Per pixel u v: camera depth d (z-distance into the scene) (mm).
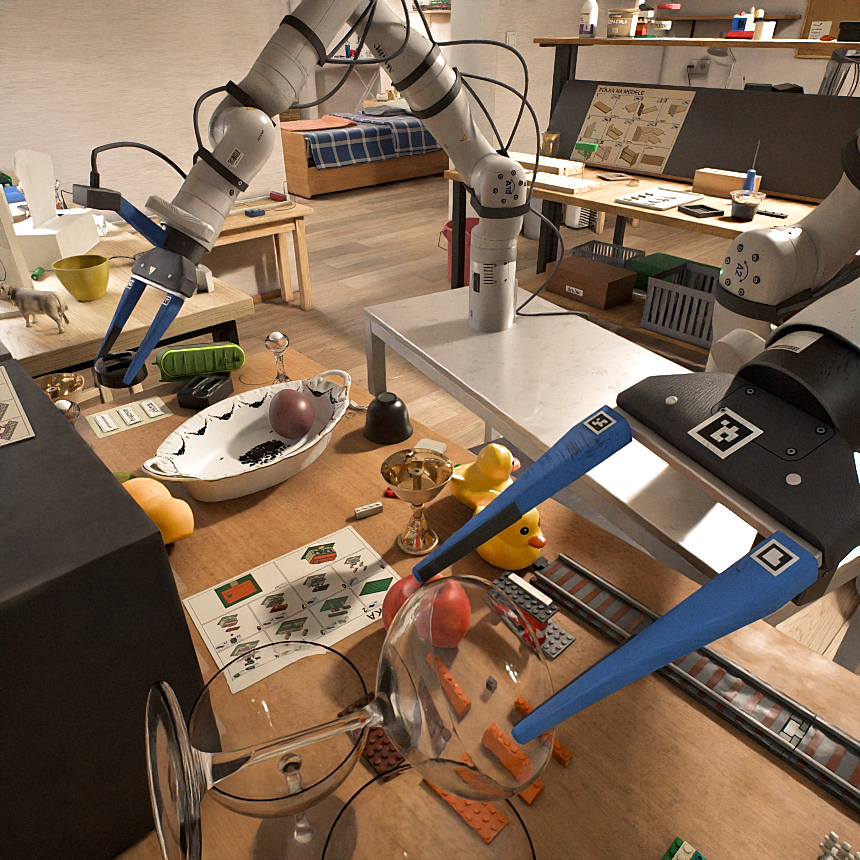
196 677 424
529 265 3895
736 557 766
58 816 392
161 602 382
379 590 646
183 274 874
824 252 752
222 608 627
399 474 682
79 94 2506
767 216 1921
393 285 3595
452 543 329
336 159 5384
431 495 642
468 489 717
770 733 505
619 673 253
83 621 351
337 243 4297
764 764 494
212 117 921
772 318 761
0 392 496
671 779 485
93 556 343
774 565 257
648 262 2847
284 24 917
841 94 4170
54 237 1402
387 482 636
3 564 338
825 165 2037
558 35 4085
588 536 716
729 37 2270
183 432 813
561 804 469
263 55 912
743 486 285
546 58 4093
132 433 898
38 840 389
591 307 2718
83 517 371
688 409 323
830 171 2026
